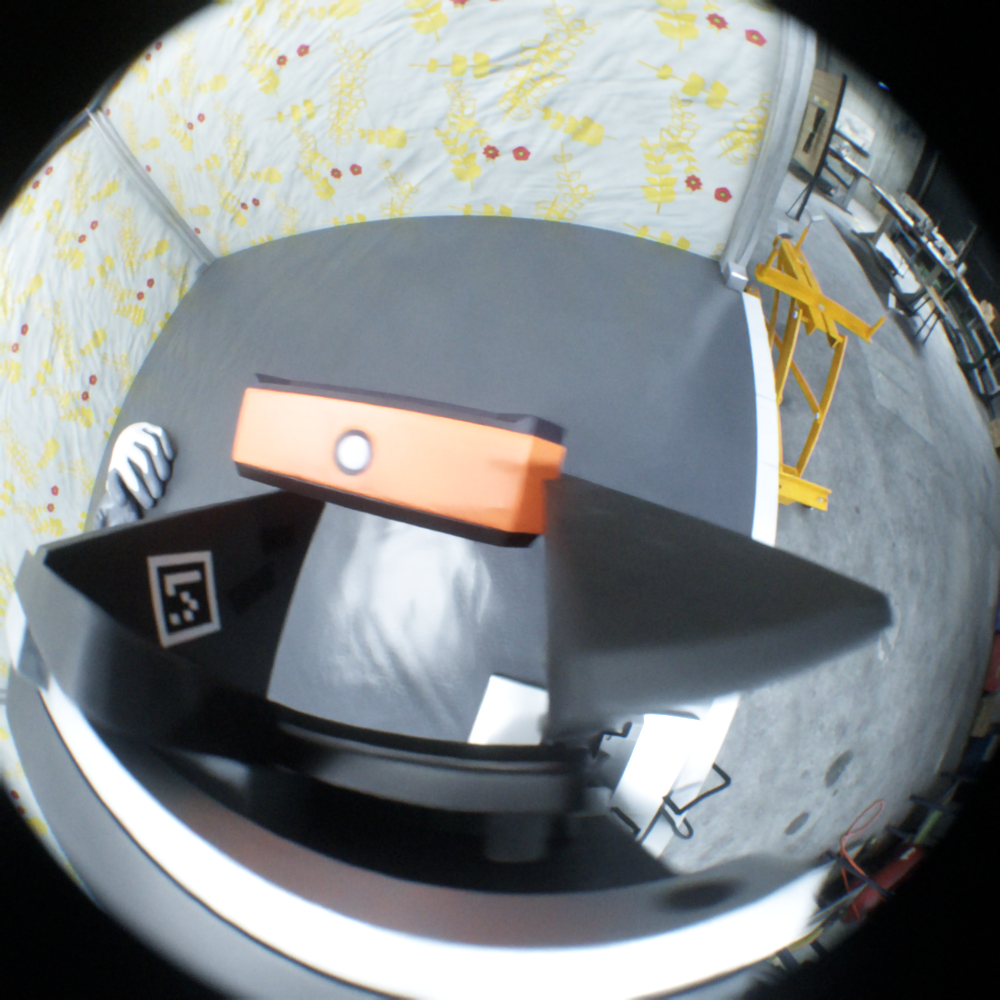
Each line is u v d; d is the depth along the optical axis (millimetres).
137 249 336
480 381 336
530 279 367
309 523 112
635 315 338
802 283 594
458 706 261
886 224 865
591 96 187
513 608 278
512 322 352
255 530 84
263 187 364
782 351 916
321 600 299
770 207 210
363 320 383
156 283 440
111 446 443
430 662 274
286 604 95
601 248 373
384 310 382
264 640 82
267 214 435
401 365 354
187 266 503
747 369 306
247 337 419
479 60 160
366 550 306
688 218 310
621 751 216
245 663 72
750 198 217
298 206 422
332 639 288
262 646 80
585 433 309
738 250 296
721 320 325
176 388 427
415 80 192
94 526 300
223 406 386
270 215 439
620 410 310
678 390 309
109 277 300
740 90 93
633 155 253
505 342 345
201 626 60
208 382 409
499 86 198
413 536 304
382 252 422
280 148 283
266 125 227
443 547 298
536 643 268
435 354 352
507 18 90
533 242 388
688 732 219
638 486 290
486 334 351
